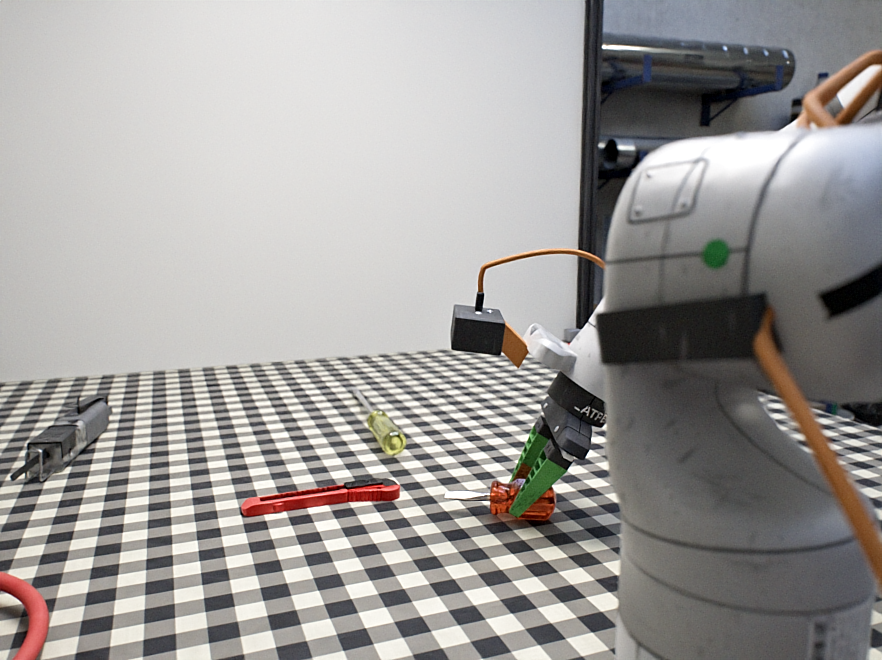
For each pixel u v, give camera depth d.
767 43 2.961
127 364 1.360
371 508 0.752
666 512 0.260
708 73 2.583
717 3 2.852
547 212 1.623
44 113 1.251
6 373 1.291
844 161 0.217
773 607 0.244
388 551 0.659
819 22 3.033
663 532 0.261
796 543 0.242
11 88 1.229
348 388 1.246
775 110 3.026
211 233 1.377
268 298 1.434
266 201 1.404
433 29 1.468
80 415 0.944
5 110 1.230
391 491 0.769
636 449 0.270
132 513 0.742
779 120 3.041
